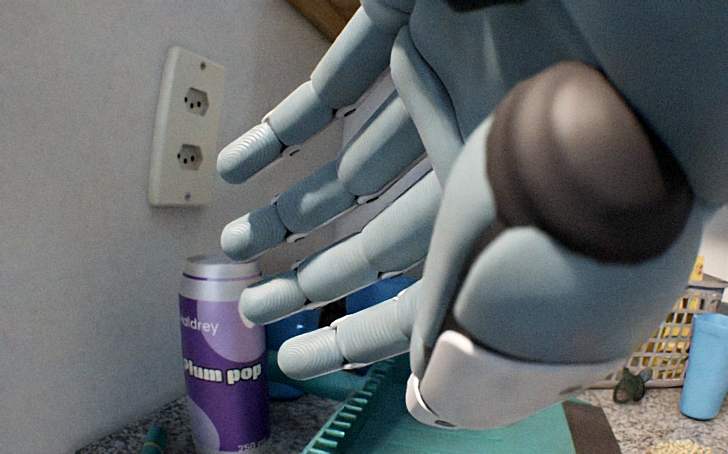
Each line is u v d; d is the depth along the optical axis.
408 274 0.708
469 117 0.065
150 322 0.322
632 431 0.323
